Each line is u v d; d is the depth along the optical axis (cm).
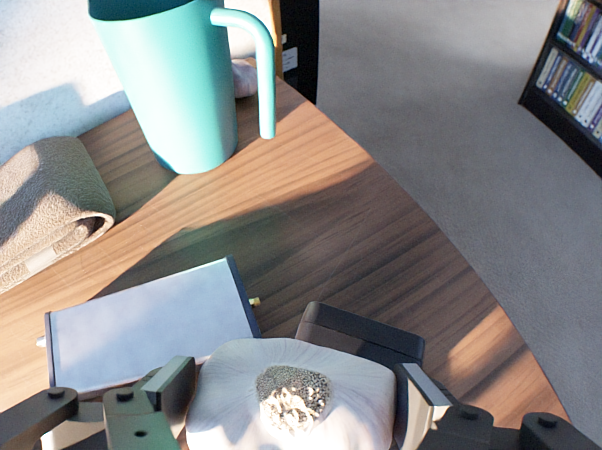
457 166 95.4
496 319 21.0
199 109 29.8
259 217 32.7
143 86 28.3
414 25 133.1
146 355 27.1
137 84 28.5
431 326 23.0
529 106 90.7
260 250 31.1
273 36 44.3
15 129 45.2
